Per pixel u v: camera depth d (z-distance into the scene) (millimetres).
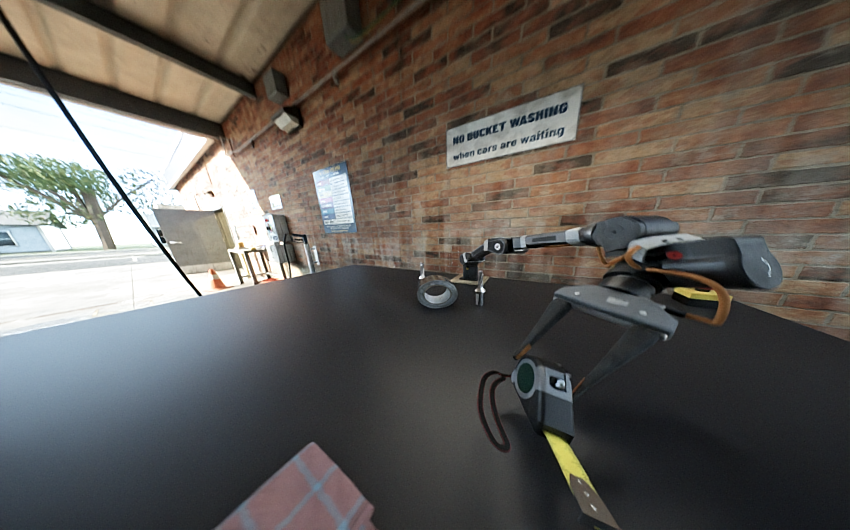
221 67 1971
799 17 567
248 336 420
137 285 3436
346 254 2121
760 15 596
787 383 258
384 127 1421
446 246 1418
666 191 792
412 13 1113
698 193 750
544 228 1057
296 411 238
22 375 318
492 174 1121
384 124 1414
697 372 281
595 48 788
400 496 159
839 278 645
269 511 150
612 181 867
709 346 340
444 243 1420
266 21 1553
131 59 1845
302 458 182
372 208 1715
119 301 2565
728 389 251
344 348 366
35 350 390
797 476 164
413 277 918
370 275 988
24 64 1818
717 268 183
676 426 207
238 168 3047
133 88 2198
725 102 667
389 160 1478
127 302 2514
